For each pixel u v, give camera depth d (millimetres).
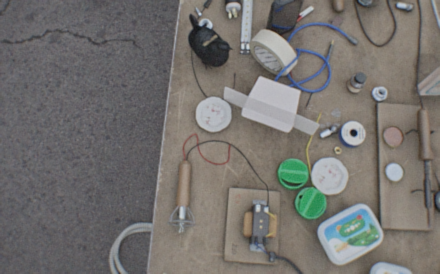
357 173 991
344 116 1036
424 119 969
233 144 1010
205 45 972
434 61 1088
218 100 1030
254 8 1128
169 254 927
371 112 1040
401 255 932
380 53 1092
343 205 967
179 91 1050
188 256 927
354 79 1013
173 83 1056
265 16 1121
